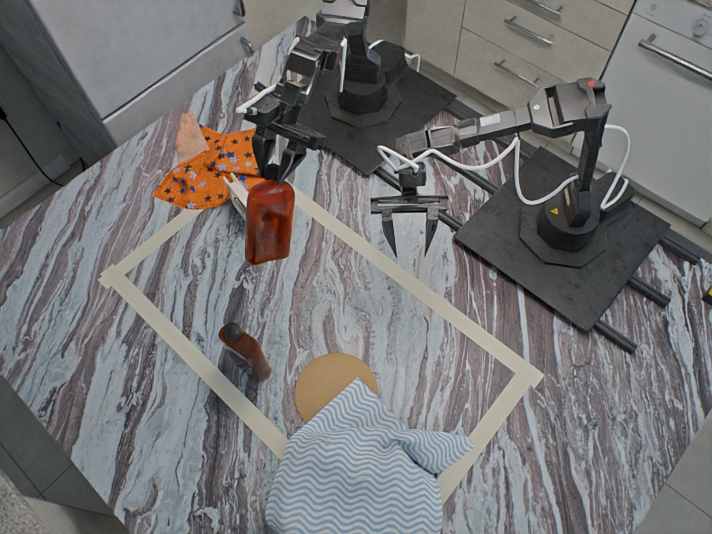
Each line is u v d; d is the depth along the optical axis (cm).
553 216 129.6
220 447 116.8
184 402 121.5
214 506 111.3
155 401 121.7
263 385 122.9
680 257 136.1
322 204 145.8
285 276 135.8
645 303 130.5
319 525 102.4
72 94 170.0
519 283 130.8
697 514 175.5
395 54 160.6
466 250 138.3
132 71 166.0
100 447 117.3
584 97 99.8
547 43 201.7
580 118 97.8
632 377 122.1
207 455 116.0
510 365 123.9
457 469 113.7
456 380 122.6
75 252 140.3
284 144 155.8
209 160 151.5
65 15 141.3
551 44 206.1
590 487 111.6
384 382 122.7
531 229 136.7
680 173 206.1
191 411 120.5
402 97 159.8
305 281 135.1
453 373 123.4
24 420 194.0
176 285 135.3
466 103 260.9
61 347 128.2
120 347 127.9
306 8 217.8
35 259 139.6
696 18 165.6
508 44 219.4
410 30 250.8
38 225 144.4
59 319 131.6
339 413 118.4
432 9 233.6
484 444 115.9
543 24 202.7
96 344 128.4
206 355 126.5
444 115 159.7
